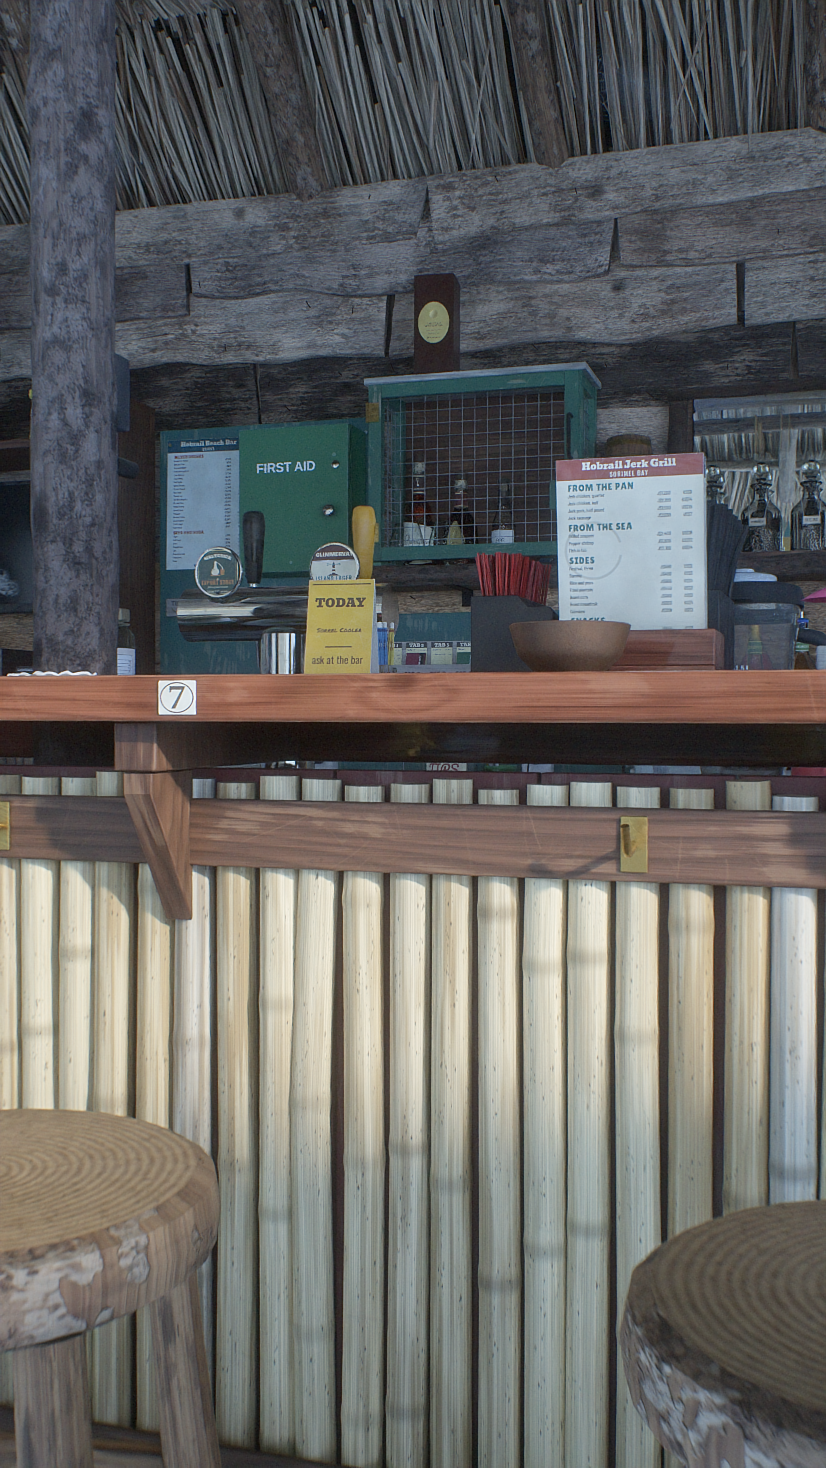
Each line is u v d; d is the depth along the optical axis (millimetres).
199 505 3779
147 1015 1362
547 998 1244
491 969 1257
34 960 1404
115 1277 846
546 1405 1249
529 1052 1251
